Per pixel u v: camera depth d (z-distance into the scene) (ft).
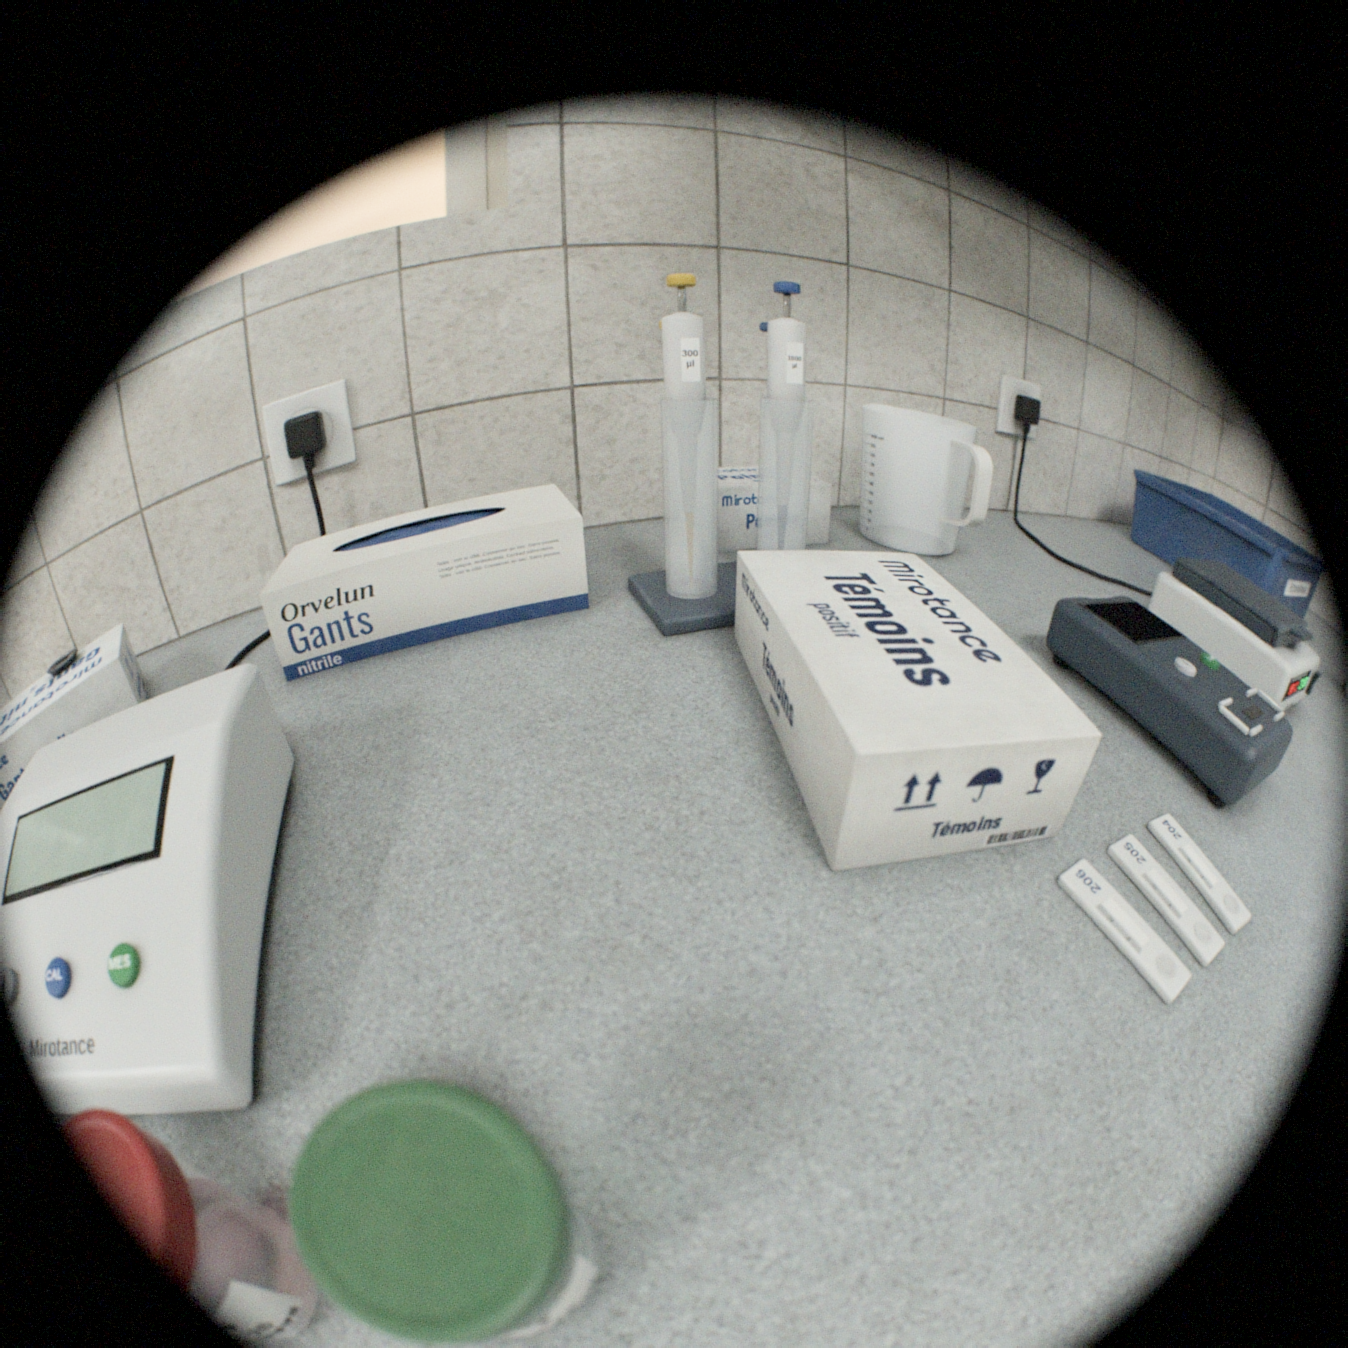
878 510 1.723
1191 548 1.942
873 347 1.737
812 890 0.782
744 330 1.608
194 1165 0.454
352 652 1.278
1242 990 0.569
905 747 0.679
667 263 1.391
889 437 1.539
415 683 1.200
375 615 1.246
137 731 0.690
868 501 1.747
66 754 0.663
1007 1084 0.553
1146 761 0.969
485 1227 0.274
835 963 0.696
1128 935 0.659
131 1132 0.268
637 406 1.701
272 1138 0.505
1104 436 2.211
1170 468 2.453
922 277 1.559
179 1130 0.482
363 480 1.560
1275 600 1.150
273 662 1.341
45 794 0.591
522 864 0.826
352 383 1.348
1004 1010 0.625
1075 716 0.732
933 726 0.710
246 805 0.716
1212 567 1.256
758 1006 0.659
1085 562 1.894
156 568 1.405
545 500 1.411
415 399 1.459
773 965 0.699
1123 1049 0.555
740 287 1.499
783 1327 0.388
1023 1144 0.496
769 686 1.042
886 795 0.721
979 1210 0.450
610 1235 0.467
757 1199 0.492
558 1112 0.566
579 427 1.693
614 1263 0.445
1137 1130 0.471
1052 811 0.789
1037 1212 0.433
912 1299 0.391
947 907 0.748
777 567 1.094
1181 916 0.668
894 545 1.753
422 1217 0.274
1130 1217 0.394
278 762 0.873
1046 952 0.679
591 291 1.400
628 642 1.287
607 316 1.471
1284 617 1.035
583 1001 0.668
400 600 1.248
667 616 1.290
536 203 1.143
